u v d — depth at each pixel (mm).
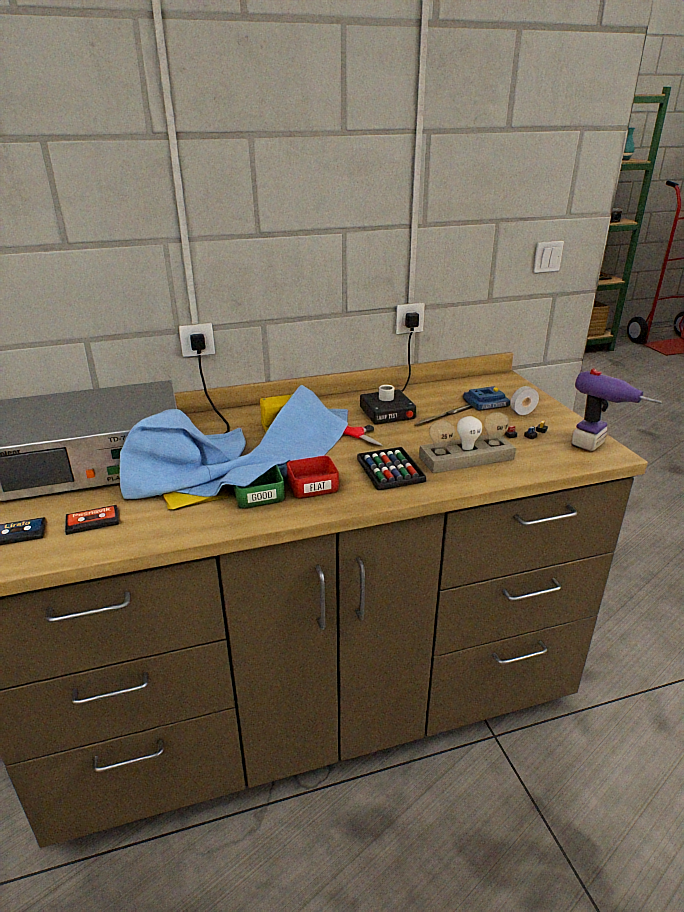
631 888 1485
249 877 1510
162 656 1316
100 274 1492
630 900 1463
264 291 1628
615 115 1691
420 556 1405
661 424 3619
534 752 1797
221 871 1522
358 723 1619
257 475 1314
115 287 1516
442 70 1507
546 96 1611
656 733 1849
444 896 1472
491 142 1624
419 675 1602
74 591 1177
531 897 1469
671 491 2997
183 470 1383
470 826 1614
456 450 1449
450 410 1692
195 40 1333
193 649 1333
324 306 1696
